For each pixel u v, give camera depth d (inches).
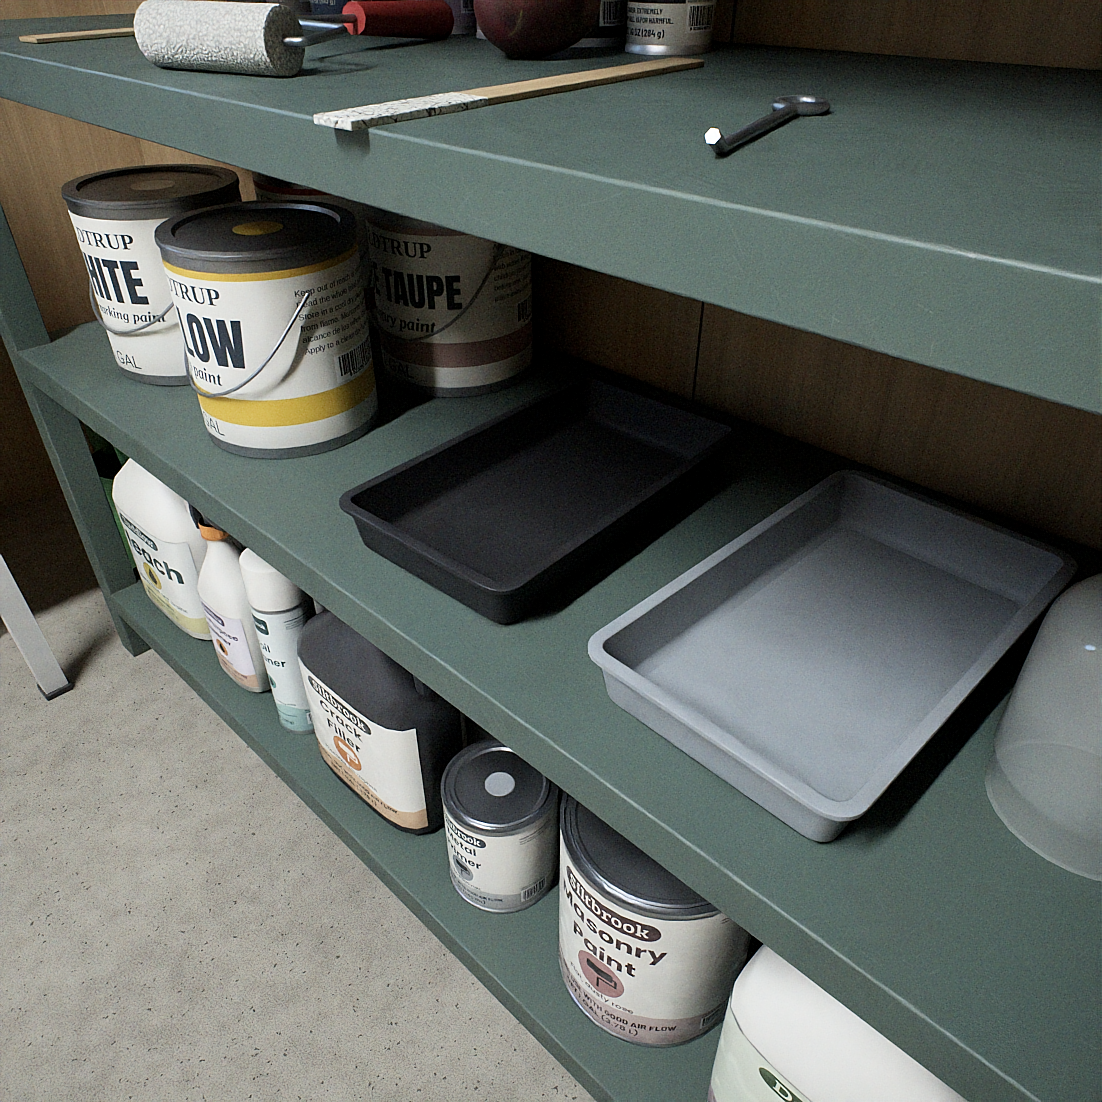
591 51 25.49
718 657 22.18
